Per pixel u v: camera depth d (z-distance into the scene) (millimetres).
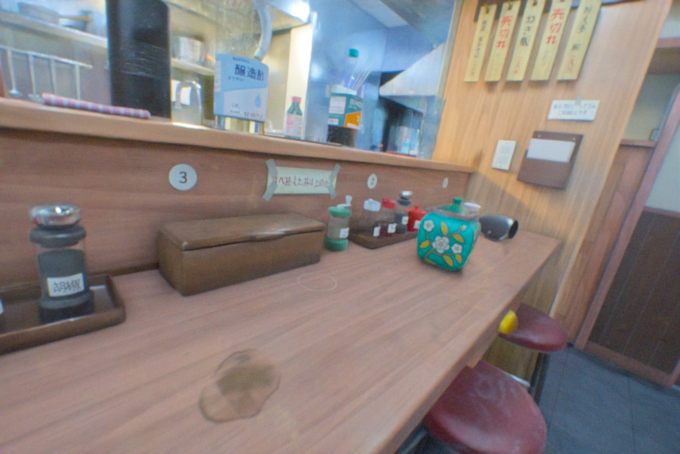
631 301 1766
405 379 327
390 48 3241
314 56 2650
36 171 355
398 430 270
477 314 495
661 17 958
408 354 369
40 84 1935
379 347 374
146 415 244
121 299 355
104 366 285
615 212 1794
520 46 1205
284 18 2444
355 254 689
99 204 410
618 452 1235
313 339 371
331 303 461
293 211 673
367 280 561
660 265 1667
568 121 1156
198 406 259
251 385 289
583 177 1145
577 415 1402
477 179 1407
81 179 388
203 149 491
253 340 353
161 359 304
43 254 321
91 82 2112
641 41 1000
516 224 1030
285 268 545
